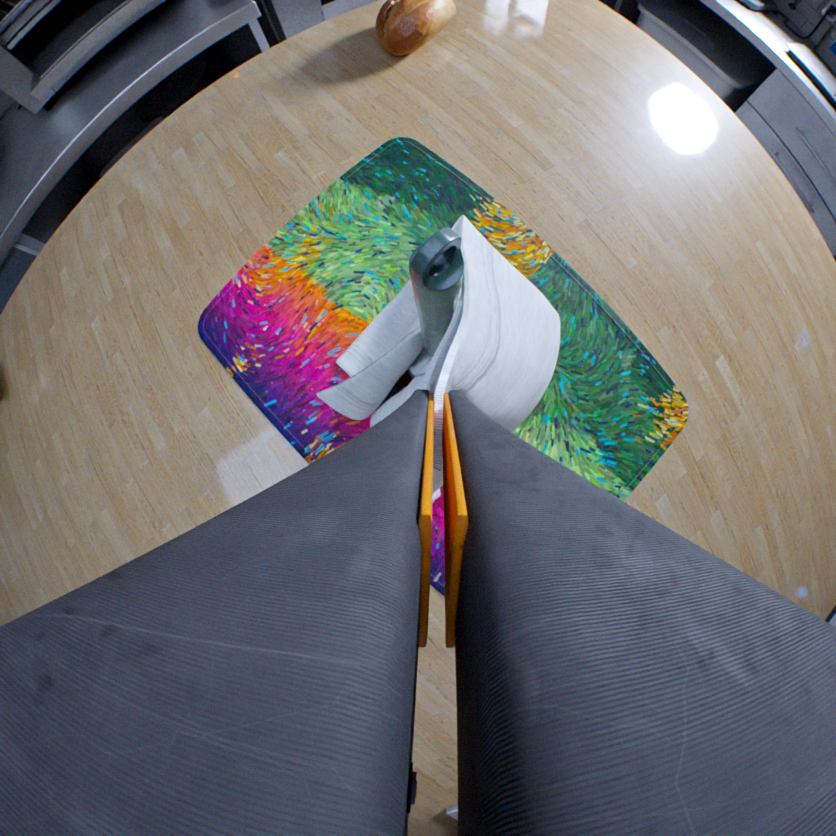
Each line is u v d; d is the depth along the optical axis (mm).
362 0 446
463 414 73
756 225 358
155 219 387
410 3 299
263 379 378
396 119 376
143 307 386
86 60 302
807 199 544
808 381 354
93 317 389
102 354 388
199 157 385
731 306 360
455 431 66
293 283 378
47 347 393
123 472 386
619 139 366
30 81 229
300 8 403
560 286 368
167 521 383
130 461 385
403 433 61
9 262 405
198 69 691
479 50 373
